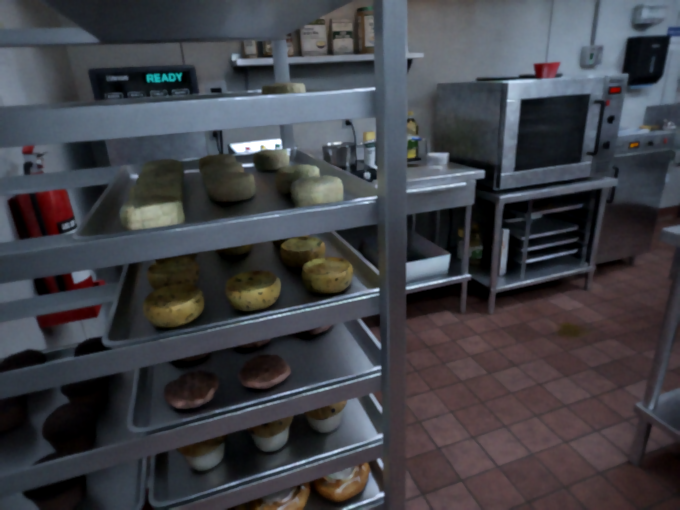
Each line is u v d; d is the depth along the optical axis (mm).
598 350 2267
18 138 353
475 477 1592
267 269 663
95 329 1821
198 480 586
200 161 760
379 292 519
